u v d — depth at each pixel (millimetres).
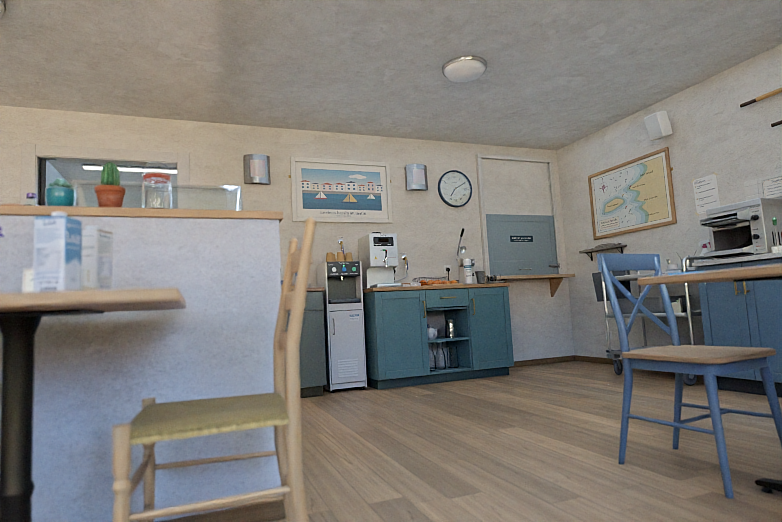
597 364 5274
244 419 1159
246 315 1734
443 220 5310
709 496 1684
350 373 4357
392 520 1629
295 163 4788
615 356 4446
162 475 1587
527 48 3541
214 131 4563
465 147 5512
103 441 1541
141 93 3911
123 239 1623
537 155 5857
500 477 1980
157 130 4388
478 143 5551
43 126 4079
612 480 1881
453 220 5354
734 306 3382
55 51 3254
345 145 5007
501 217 5543
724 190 4078
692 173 4339
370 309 4483
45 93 3825
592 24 3277
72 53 3288
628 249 4992
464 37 3351
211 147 4537
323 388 4580
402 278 4992
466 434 2675
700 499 1664
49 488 1478
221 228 1737
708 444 2266
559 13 3132
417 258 5151
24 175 3983
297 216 4737
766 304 3192
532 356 5519
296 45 3338
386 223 5071
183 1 2816
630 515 1570
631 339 4972
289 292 1560
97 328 1569
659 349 2079
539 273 5642
